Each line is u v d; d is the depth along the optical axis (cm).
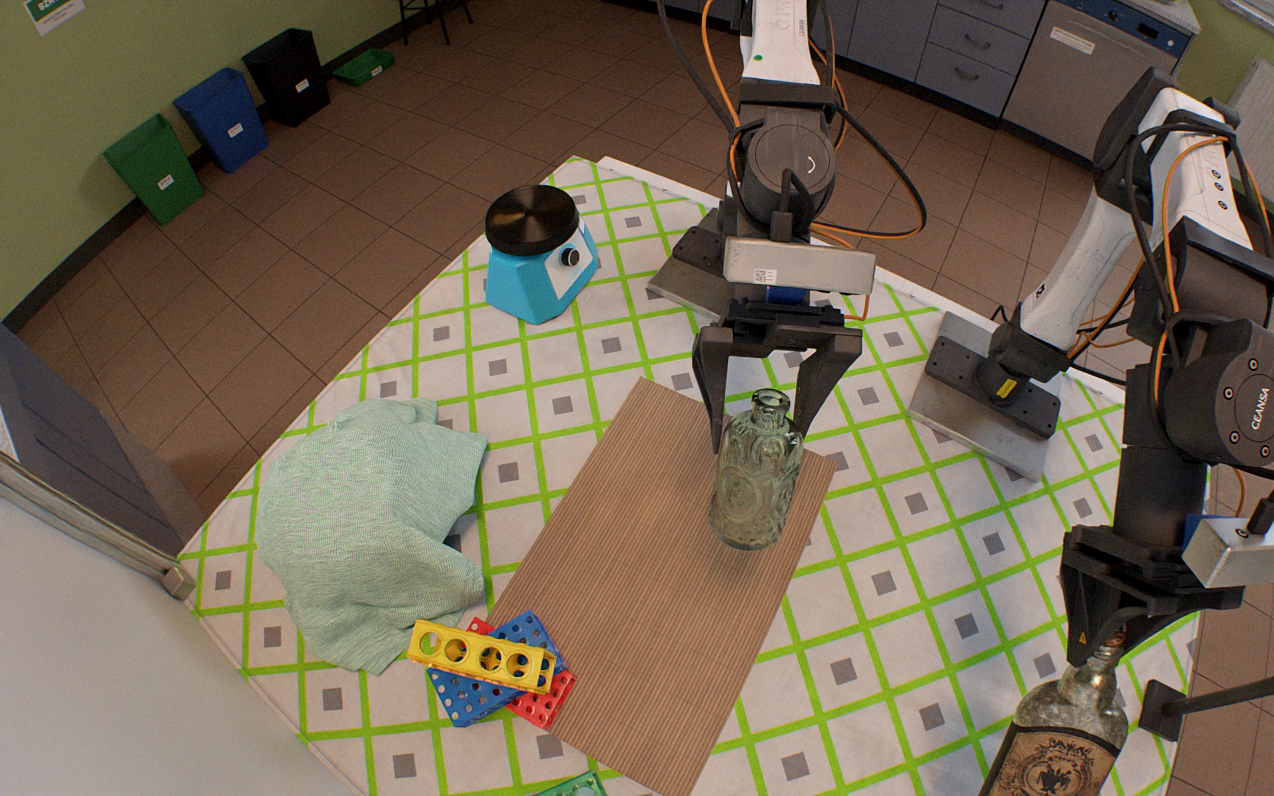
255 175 232.4
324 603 51.7
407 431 59.4
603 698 54.9
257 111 251.5
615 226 92.7
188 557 61.4
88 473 84.7
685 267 85.5
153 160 195.6
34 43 142.0
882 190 218.5
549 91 258.9
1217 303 26.4
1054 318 56.9
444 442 64.5
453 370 77.4
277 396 165.8
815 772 50.7
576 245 81.2
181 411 162.3
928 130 245.2
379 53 285.7
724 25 292.1
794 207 36.7
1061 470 68.5
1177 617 28.1
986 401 71.7
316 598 51.2
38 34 141.7
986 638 57.4
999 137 246.0
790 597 61.0
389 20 291.0
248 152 237.0
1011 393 69.2
